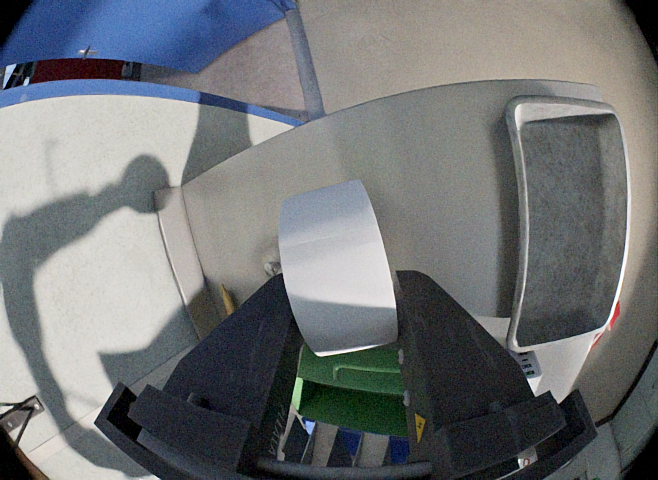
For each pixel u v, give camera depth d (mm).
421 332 64
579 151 106
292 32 930
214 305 393
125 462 120
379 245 71
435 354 55
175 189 338
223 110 460
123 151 248
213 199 317
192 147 386
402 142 190
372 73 858
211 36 910
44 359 82
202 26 780
